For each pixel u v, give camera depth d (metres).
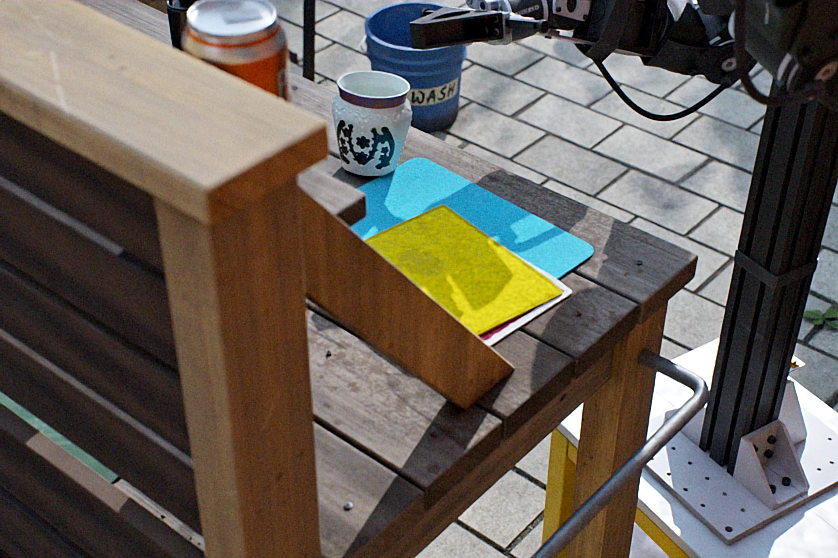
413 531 1.070
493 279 1.194
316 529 0.912
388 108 1.289
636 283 1.204
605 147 3.102
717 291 2.668
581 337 1.141
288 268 0.760
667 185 2.976
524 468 2.261
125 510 0.998
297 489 0.870
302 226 0.786
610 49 1.392
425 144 1.394
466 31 1.290
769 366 1.498
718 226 2.848
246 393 0.779
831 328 2.579
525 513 2.180
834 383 2.451
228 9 0.821
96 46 0.776
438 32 1.276
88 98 0.728
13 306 0.936
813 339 2.551
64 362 0.926
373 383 1.090
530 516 2.175
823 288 2.682
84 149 0.719
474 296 1.173
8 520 1.166
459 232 1.253
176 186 0.674
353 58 3.446
